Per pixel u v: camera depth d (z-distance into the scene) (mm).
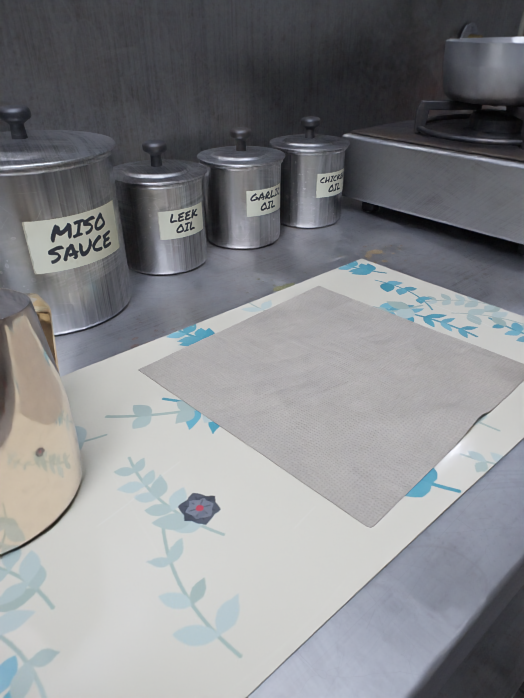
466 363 474
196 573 296
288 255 702
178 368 468
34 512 305
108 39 637
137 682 249
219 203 692
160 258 633
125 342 513
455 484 352
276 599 283
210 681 249
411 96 1048
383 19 919
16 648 263
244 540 315
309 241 746
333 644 265
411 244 734
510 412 417
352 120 965
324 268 665
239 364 474
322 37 847
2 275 485
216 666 255
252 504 338
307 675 253
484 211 686
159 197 596
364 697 245
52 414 303
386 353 488
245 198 680
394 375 458
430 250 714
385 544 312
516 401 429
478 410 411
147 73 684
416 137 761
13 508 293
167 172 604
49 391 300
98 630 270
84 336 523
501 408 421
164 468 366
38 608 280
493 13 1119
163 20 671
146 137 716
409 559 306
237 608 279
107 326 540
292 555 306
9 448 279
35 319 294
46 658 259
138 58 669
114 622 273
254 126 826
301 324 536
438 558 307
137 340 516
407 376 457
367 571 297
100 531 321
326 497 341
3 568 300
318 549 309
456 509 337
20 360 276
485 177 670
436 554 309
